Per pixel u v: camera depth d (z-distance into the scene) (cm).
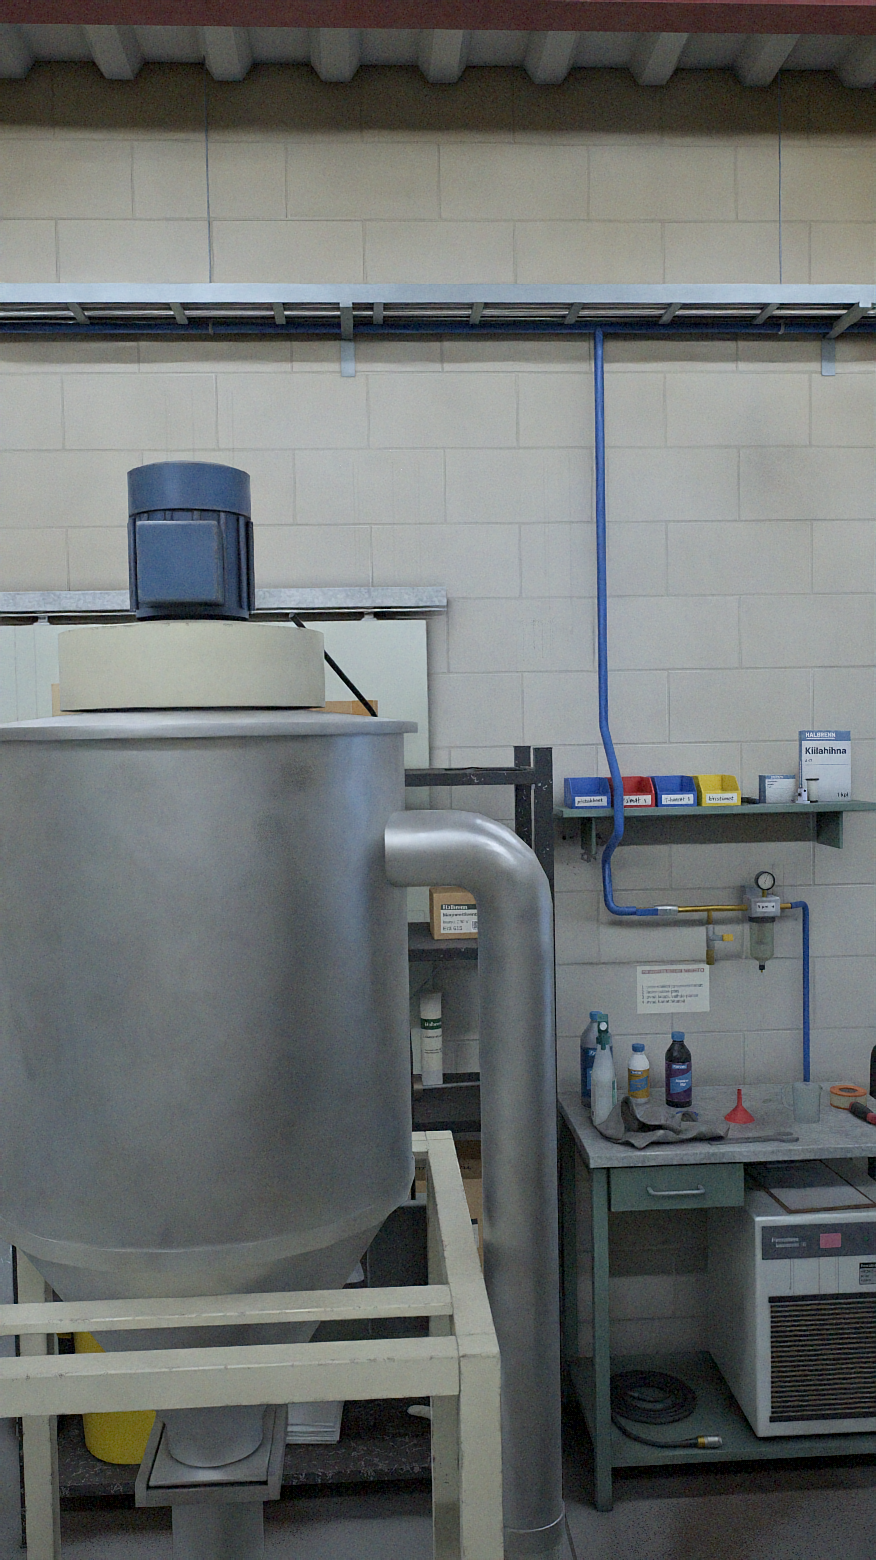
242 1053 113.2
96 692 121.1
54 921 113.5
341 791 118.3
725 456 333.1
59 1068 114.0
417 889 327.1
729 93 329.0
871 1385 294.2
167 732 109.2
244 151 322.3
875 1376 293.8
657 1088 335.8
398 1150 127.6
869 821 339.6
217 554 122.3
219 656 119.7
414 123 324.6
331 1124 118.1
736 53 321.3
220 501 127.0
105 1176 113.0
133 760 110.7
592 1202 287.1
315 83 322.7
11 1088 118.3
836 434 334.6
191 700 119.2
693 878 337.4
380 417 327.3
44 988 114.5
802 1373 292.4
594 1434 291.2
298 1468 285.7
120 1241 113.0
